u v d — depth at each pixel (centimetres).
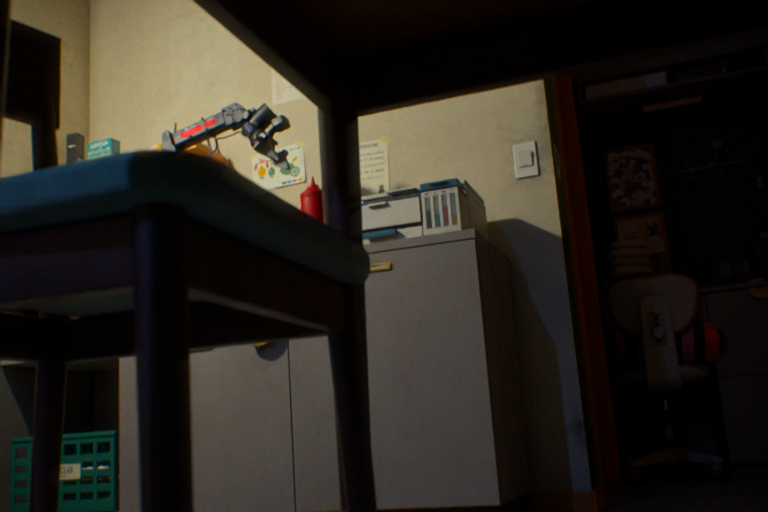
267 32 81.0
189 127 258.5
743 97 401.8
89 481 250.0
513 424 229.7
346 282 84.6
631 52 88.2
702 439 366.0
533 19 92.7
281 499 220.3
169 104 317.8
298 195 291.2
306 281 74.7
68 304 86.3
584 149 424.4
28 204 54.2
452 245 216.1
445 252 216.5
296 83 89.5
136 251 52.1
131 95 325.0
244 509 223.5
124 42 330.9
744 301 341.7
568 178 367.1
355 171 97.4
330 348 84.2
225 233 60.5
